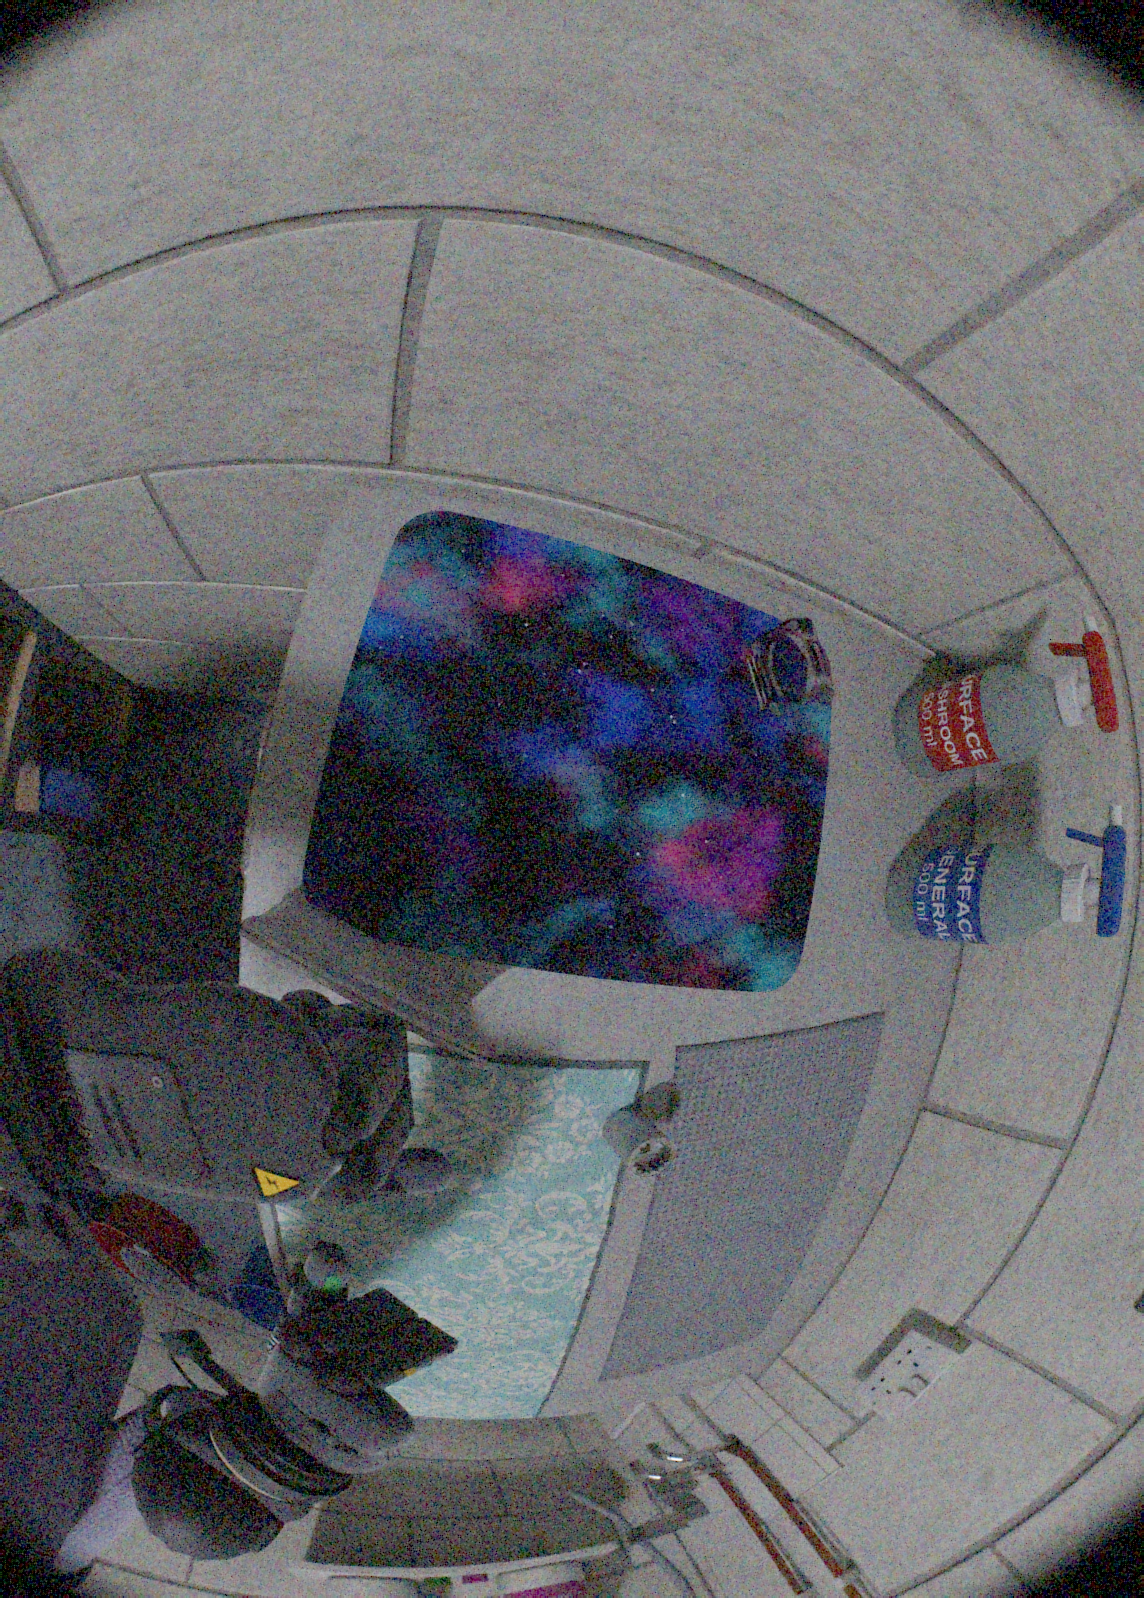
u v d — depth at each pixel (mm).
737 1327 319
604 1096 313
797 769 365
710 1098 329
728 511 322
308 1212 256
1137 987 165
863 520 285
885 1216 349
